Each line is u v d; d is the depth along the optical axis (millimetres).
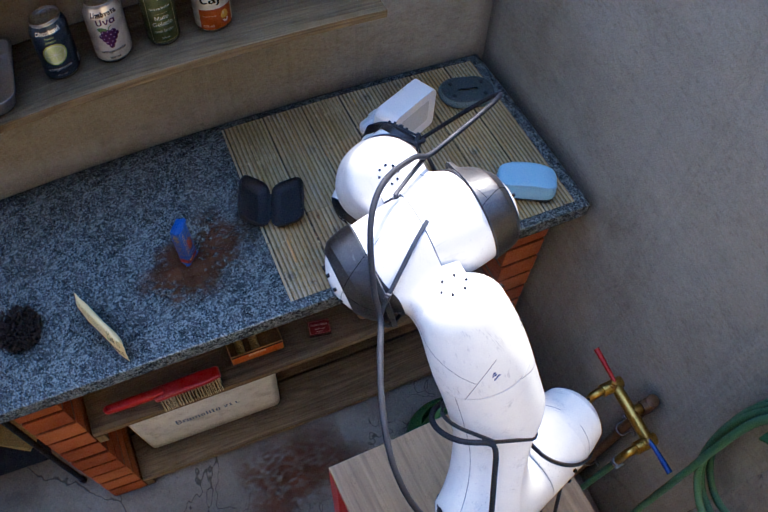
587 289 1580
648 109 1150
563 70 1361
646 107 1154
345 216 1081
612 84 1223
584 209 1413
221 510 1869
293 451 1973
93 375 1171
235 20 1121
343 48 1466
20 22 1067
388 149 747
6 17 1045
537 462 775
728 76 935
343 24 1134
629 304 1425
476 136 1496
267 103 1511
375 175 742
